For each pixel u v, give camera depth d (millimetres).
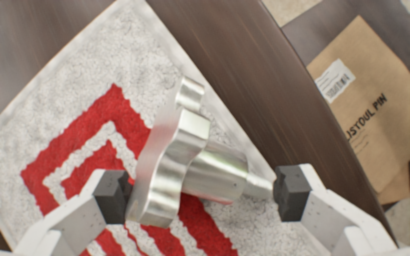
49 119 122
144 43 118
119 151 118
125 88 118
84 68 121
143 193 69
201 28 119
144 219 62
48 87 123
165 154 66
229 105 117
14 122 125
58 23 128
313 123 113
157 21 117
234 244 111
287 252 109
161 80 117
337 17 399
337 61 391
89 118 120
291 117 114
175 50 116
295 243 108
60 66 122
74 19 127
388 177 376
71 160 120
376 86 379
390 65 379
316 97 113
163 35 117
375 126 380
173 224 114
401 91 377
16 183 124
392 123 377
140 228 116
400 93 377
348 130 383
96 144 119
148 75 117
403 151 374
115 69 119
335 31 399
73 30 127
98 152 119
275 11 854
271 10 855
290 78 114
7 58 131
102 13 121
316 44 403
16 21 132
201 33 119
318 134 113
